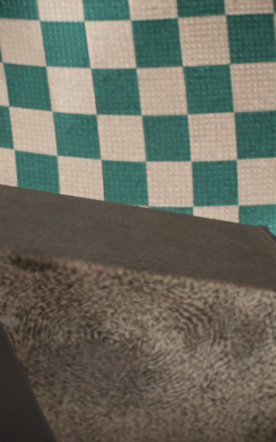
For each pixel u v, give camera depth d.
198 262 0.107
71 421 0.104
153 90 0.195
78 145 0.203
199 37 0.189
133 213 0.127
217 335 0.103
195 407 0.106
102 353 0.102
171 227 0.123
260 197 0.200
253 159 0.197
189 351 0.103
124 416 0.105
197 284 0.100
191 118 0.196
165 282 0.100
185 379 0.104
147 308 0.100
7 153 0.207
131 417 0.105
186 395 0.105
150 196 0.205
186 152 0.199
